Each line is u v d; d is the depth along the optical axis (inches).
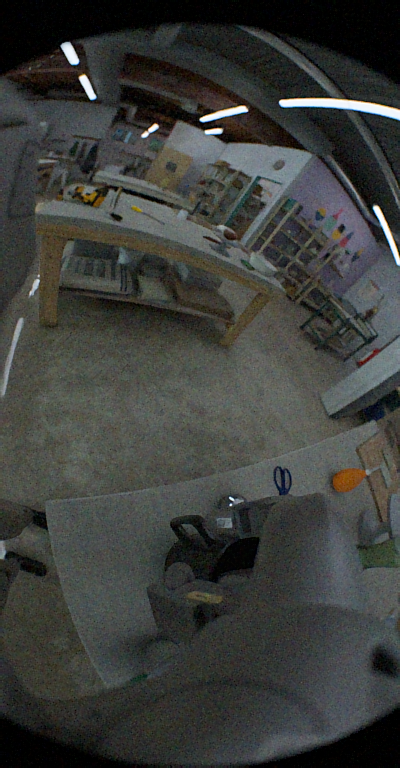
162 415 53.04
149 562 8.15
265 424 69.51
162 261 73.28
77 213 29.40
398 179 50.95
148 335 65.81
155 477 43.88
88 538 7.59
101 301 64.32
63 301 56.69
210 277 76.76
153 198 112.14
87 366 49.91
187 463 49.20
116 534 8.27
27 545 24.85
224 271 49.77
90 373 49.36
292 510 3.08
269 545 2.42
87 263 49.66
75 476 36.16
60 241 32.20
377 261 167.39
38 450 34.85
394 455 136.91
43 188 107.59
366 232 133.89
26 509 20.41
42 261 34.19
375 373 75.40
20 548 23.85
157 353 63.45
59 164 136.45
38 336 46.82
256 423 67.63
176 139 131.76
